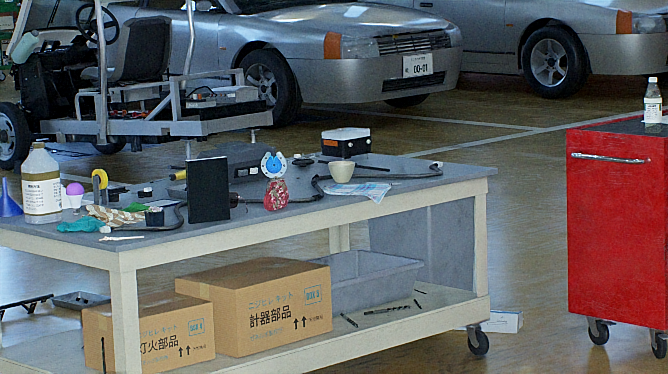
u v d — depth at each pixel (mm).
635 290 6440
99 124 11114
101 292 7923
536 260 8257
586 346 6681
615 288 6509
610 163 6441
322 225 5939
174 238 5451
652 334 6468
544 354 6589
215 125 10420
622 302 6494
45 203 5697
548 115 13492
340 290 6308
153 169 11512
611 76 16075
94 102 12054
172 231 5499
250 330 5841
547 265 8139
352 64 12782
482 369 6415
